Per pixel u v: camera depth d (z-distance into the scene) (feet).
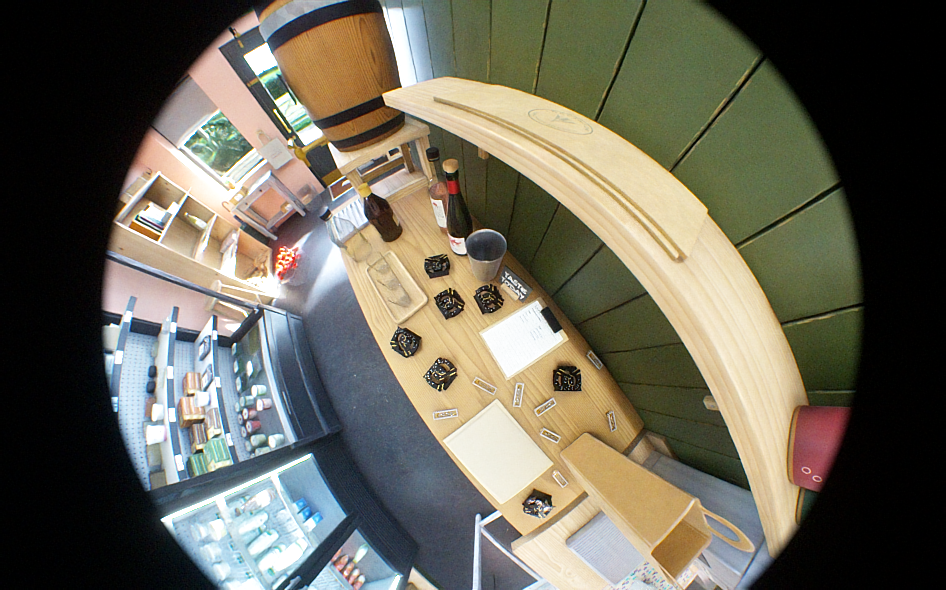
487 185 1.482
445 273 1.863
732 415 0.225
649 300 0.830
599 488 0.773
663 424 1.139
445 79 0.756
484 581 2.481
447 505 3.333
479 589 1.344
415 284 1.770
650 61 0.203
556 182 0.397
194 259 2.196
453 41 0.543
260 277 4.828
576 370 1.513
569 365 1.609
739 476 0.463
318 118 0.843
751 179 0.197
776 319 0.253
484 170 1.359
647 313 0.885
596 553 0.906
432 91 0.635
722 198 0.304
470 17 0.372
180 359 1.407
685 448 0.952
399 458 3.692
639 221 0.319
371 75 0.722
